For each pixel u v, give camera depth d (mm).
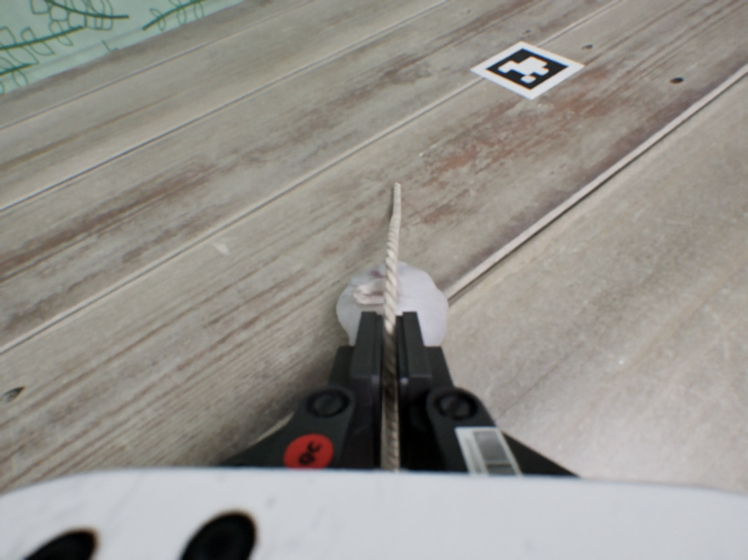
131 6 363
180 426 150
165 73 336
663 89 239
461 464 52
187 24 398
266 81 306
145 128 285
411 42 316
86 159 269
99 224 227
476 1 348
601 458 127
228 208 222
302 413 64
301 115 271
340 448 55
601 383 141
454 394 70
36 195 251
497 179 210
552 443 131
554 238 182
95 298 193
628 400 136
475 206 200
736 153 200
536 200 197
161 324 179
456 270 178
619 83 249
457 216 197
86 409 158
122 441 149
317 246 196
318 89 289
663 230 177
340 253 192
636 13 300
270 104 285
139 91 321
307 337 166
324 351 161
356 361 77
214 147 260
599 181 200
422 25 333
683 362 142
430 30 325
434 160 225
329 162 236
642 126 221
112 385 163
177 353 169
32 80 355
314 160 239
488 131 235
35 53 344
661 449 126
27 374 172
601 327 153
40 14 329
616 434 130
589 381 142
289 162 241
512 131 233
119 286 196
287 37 351
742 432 127
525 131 231
